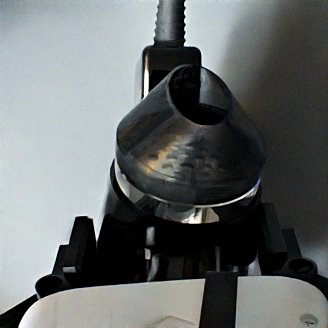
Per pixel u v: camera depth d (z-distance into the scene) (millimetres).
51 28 411
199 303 194
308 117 417
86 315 195
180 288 202
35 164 420
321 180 421
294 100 416
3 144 419
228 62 413
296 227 425
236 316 188
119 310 195
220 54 413
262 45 412
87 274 252
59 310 199
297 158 420
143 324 188
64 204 423
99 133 418
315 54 413
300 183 422
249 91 415
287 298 194
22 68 414
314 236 425
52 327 193
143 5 410
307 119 417
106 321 191
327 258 427
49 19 410
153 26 411
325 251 426
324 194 422
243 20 411
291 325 183
